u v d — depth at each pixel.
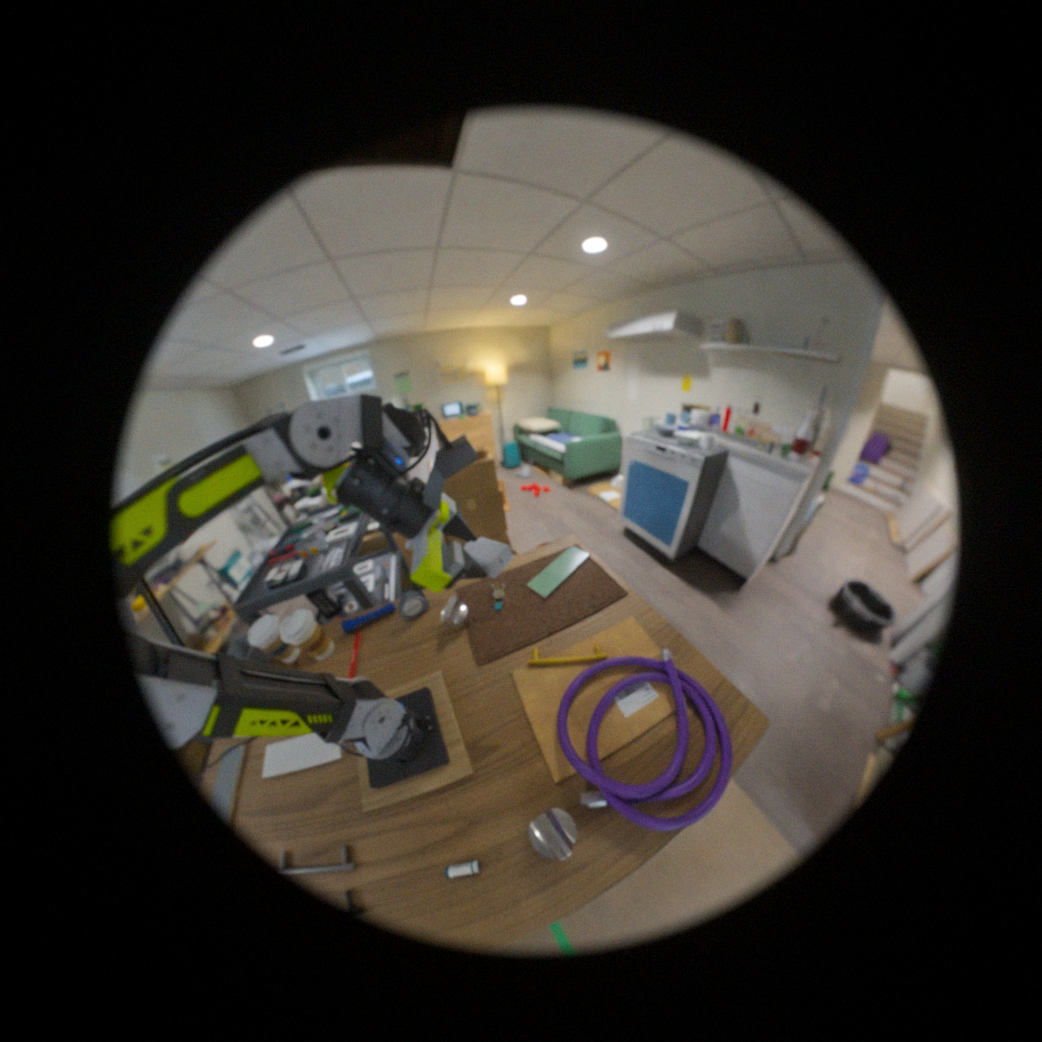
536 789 0.247
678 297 1.369
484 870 0.155
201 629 0.753
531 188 0.491
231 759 0.186
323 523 0.798
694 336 1.402
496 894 0.130
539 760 0.283
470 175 0.395
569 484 2.870
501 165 0.368
